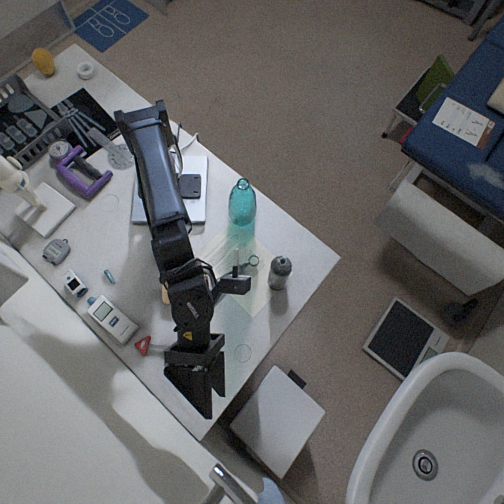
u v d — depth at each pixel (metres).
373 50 2.317
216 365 0.612
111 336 0.900
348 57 2.289
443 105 1.366
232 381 0.871
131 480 0.383
